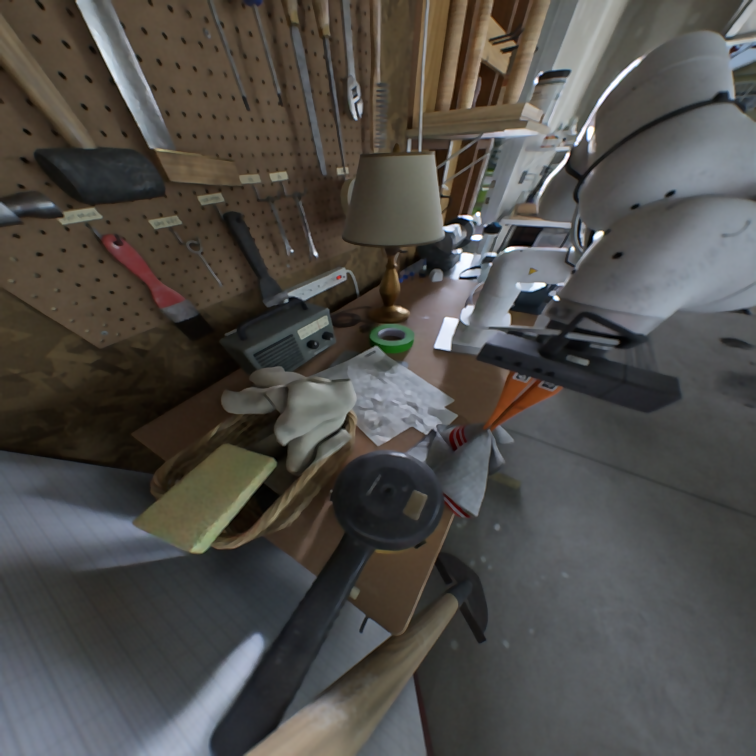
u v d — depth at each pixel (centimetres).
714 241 13.6
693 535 93.9
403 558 31.9
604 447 122.6
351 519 23.0
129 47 26.6
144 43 29.3
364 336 71.7
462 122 68.6
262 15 36.2
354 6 45.3
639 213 15.6
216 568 36.1
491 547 93.0
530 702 66.6
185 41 31.7
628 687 68.0
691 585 83.3
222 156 40.7
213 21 32.7
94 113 29.0
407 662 24.5
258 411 28.4
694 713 64.6
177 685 18.9
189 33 31.6
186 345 53.9
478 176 142.5
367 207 48.0
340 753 14.2
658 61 18.4
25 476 32.7
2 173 26.3
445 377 57.5
